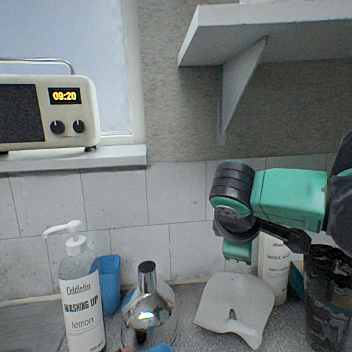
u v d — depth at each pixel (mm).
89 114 513
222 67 468
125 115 641
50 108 495
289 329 463
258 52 309
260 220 248
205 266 584
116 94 627
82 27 584
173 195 532
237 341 441
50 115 498
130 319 417
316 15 252
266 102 508
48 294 561
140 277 429
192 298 537
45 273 548
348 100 524
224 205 200
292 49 378
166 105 491
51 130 490
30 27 576
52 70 601
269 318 486
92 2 574
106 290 481
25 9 567
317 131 534
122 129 650
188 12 454
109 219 531
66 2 570
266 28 265
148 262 460
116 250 551
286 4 247
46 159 473
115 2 578
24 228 518
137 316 414
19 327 491
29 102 484
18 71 595
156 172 515
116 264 531
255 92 501
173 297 457
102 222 531
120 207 527
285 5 247
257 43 311
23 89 478
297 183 175
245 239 251
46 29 579
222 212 212
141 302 426
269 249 484
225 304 509
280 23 252
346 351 425
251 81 495
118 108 635
